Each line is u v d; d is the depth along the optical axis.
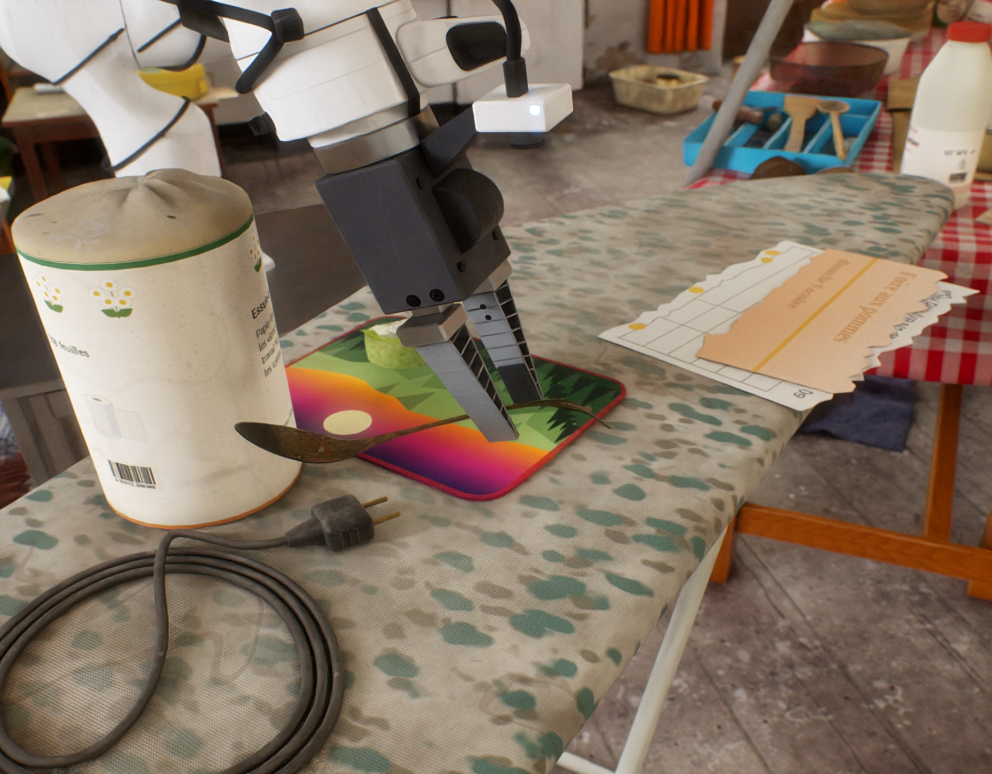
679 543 0.613
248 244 0.572
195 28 0.532
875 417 2.183
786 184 1.158
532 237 1.042
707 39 4.608
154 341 0.552
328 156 0.497
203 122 1.096
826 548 1.630
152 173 0.570
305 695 0.509
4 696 0.522
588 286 0.934
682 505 0.644
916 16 2.113
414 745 0.487
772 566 1.780
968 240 1.210
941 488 1.679
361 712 0.505
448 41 0.478
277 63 0.460
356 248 0.520
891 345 0.817
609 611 0.563
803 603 1.697
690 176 1.464
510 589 0.581
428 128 0.499
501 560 0.603
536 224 1.073
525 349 0.598
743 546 1.830
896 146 1.548
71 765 0.480
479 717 0.501
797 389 0.762
